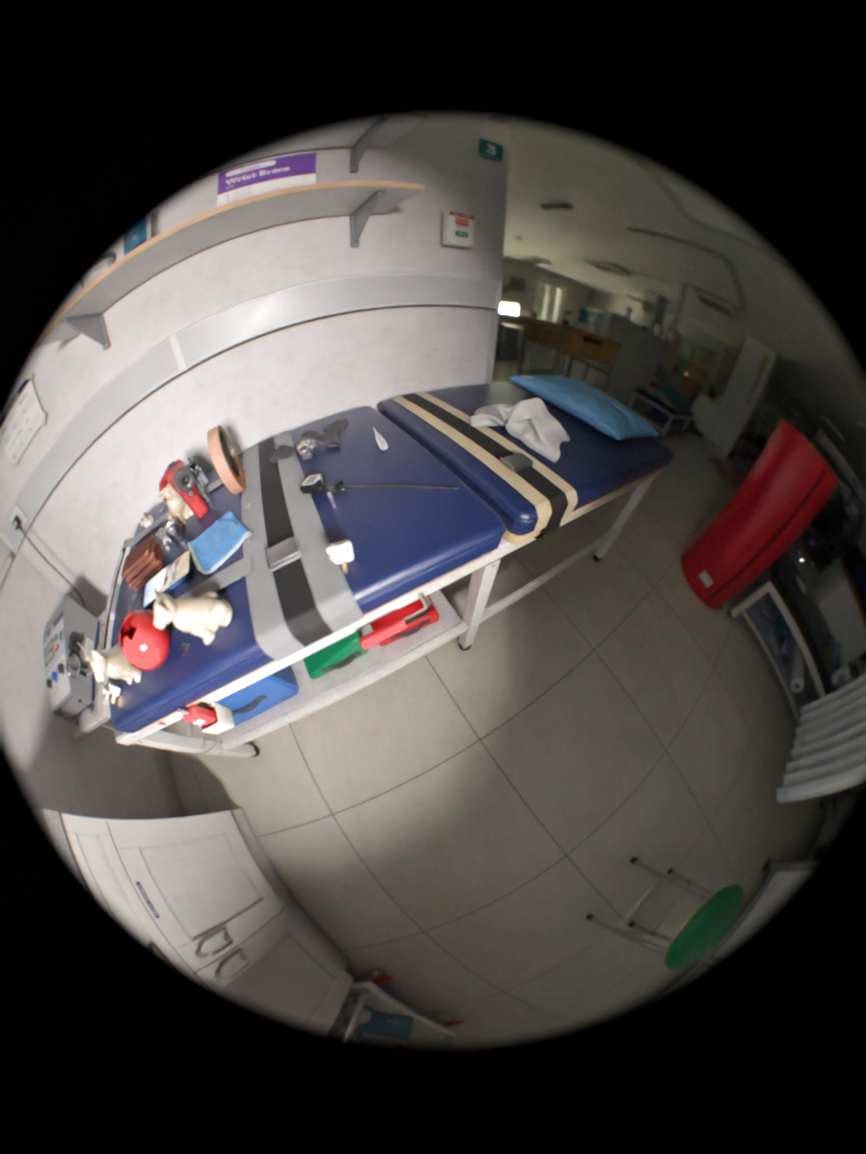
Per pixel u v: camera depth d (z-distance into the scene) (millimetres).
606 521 1438
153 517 456
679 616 1085
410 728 846
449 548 394
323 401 686
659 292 1807
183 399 395
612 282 2520
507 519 471
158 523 432
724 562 925
